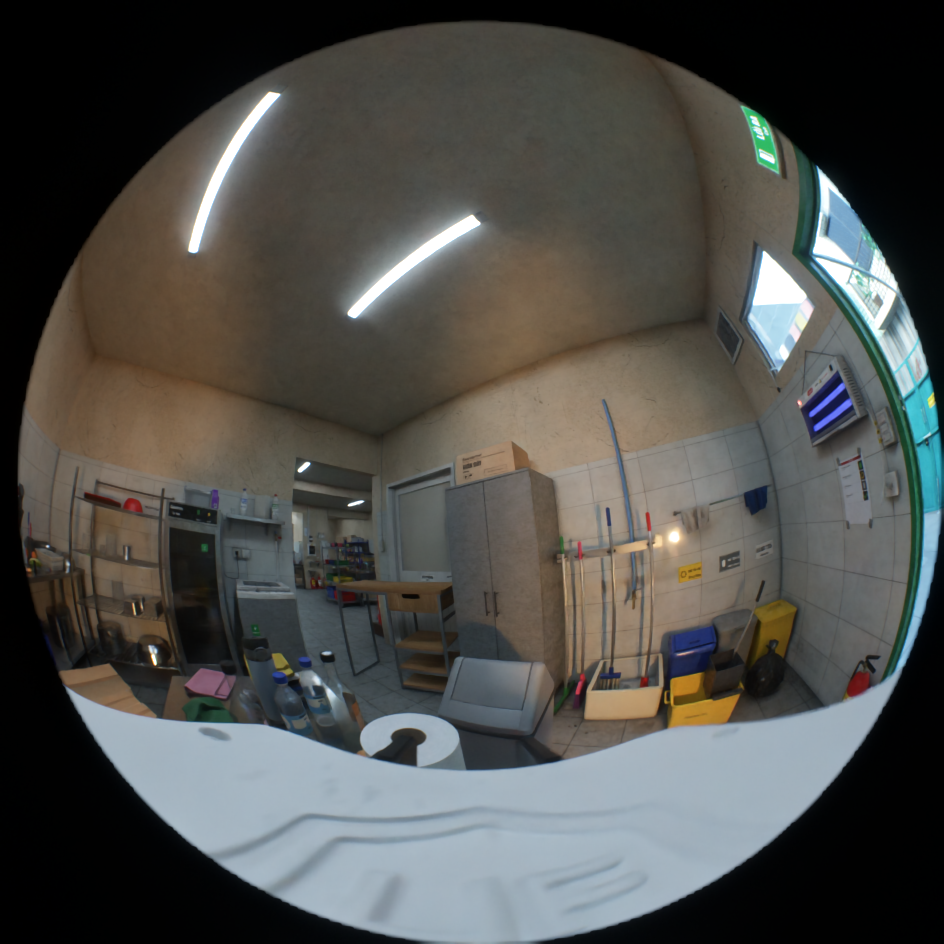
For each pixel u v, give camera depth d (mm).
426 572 2728
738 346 913
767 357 649
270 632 1255
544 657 1358
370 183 472
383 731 189
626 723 816
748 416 1073
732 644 733
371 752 141
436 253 1064
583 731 885
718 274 679
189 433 1211
